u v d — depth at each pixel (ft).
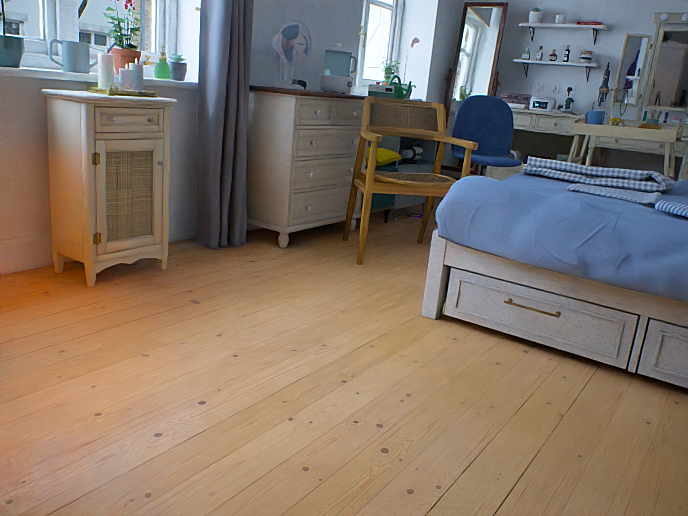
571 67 16.101
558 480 4.906
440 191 10.280
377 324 7.797
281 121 10.355
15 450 4.618
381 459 4.954
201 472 4.574
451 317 8.301
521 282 7.387
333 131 11.234
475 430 5.526
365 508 4.357
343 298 8.631
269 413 5.473
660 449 5.512
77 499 4.166
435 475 4.815
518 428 5.632
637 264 6.468
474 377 6.577
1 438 4.745
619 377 6.932
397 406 5.813
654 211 7.093
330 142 11.279
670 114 15.006
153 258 9.598
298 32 10.336
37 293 7.719
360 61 15.598
